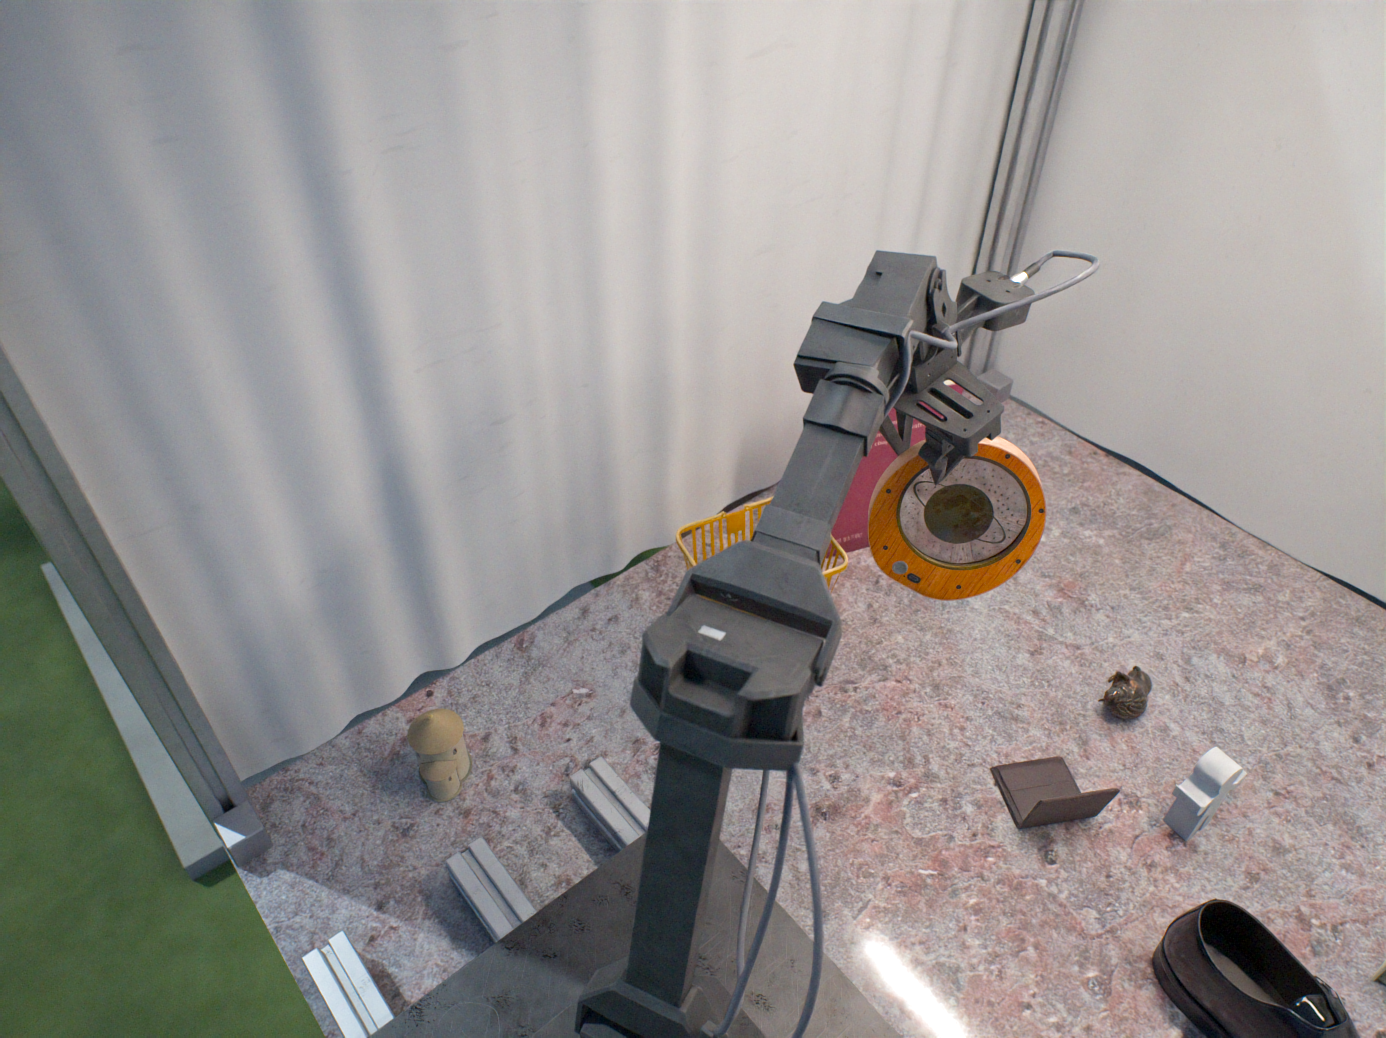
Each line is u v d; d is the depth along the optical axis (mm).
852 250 1251
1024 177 1318
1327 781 1069
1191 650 1194
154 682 877
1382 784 1067
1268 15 1067
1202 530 1340
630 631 1214
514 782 1065
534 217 927
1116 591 1262
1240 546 1319
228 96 705
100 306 723
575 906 920
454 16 775
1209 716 1127
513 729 1113
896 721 1121
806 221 1158
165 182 711
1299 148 1100
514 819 1034
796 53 1018
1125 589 1264
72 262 698
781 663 581
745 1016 843
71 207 678
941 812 1041
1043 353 1476
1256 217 1166
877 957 934
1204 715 1128
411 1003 905
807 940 898
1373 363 1132
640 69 911
